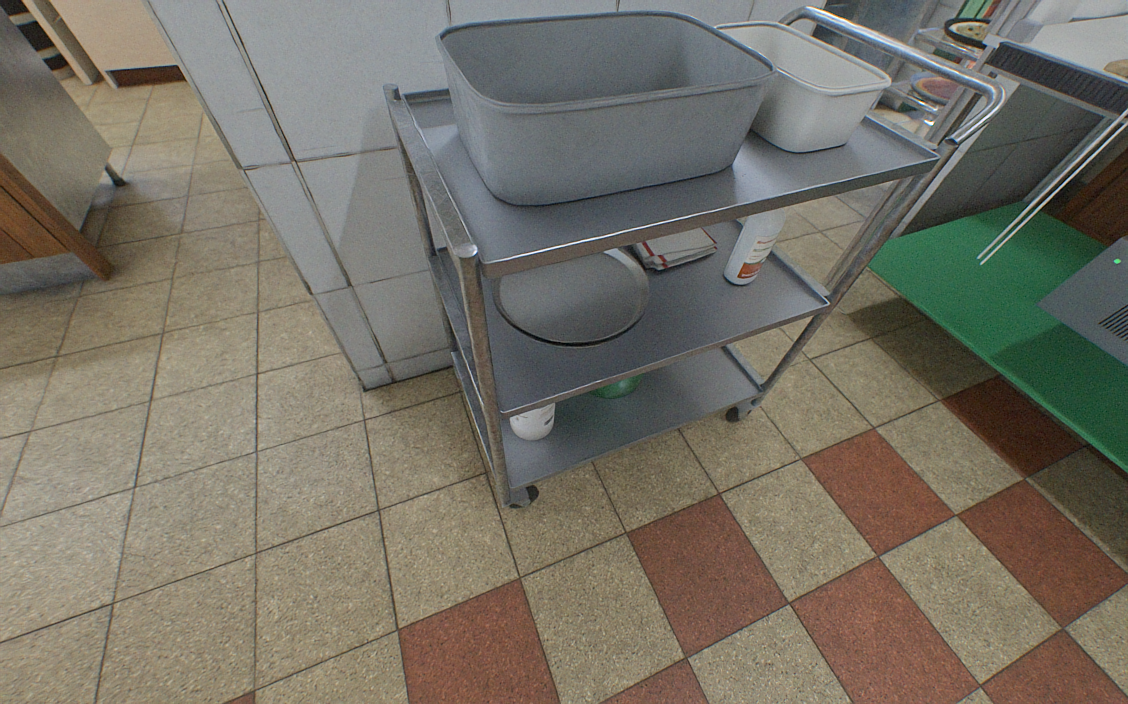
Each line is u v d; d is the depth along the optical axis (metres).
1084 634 1.074
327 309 1.127
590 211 0.578
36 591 1.035
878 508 1.248
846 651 1.030
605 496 1.236
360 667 0.972
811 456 1.341
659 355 0.855
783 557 1.155
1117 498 1.299
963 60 1.999
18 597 1.026
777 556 1.156
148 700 0.922
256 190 0.855
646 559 1.137
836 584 1.120
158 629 0.999
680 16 0.712
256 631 1.005
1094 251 1.669
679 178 0.629
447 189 0.570
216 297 1.643
